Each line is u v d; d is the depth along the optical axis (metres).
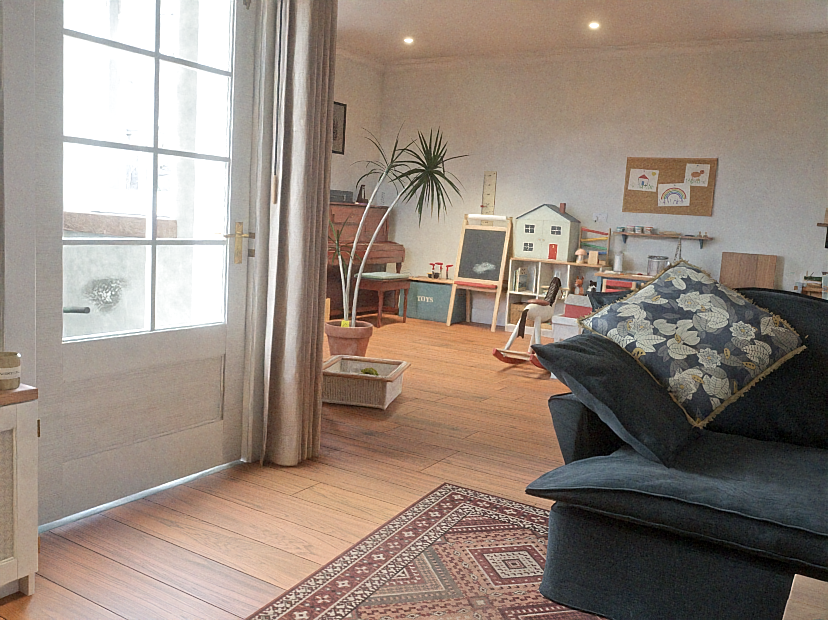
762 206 6.733
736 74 6.763
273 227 3.169
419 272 8.681
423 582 2.321
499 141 8.029
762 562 1.963
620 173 7.377
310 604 2.152
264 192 3.197
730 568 1.985
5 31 2.202
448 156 8.367
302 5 3.048
